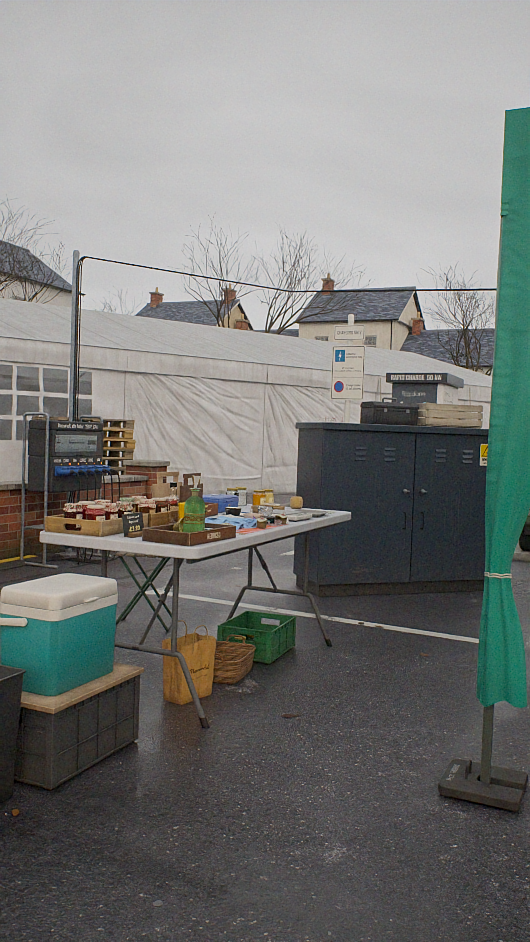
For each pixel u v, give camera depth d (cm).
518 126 256.9
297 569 616.7
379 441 588.9
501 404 261.0
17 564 662.5
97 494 794.3
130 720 296.6
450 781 265.8
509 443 259.4
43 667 264.6
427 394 947.3
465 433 609.5
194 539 300.8
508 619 261.3
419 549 604.6
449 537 612.8
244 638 419.7
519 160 256.9
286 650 428.4
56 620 263.1
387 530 594.7
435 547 609.2
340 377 1026.8
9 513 682.6
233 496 440.7
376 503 590.6
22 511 671.1
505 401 260.5
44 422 663.2
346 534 583.7
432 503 606.4
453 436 609.6
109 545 310.2
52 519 324.1
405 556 600.9
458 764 280.0
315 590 587.9
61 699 262.0
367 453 586.1
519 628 261.9
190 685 318.4
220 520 356.2
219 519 362.7
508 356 259.7
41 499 718.9
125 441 1185.7
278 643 417.6
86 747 272.8
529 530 850.0
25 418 668.3
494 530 261.9
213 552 306.8
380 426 585.2
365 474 586.4
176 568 319.9
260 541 345.7
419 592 609.9
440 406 618.8
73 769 266.7
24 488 671.0
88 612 277.7
